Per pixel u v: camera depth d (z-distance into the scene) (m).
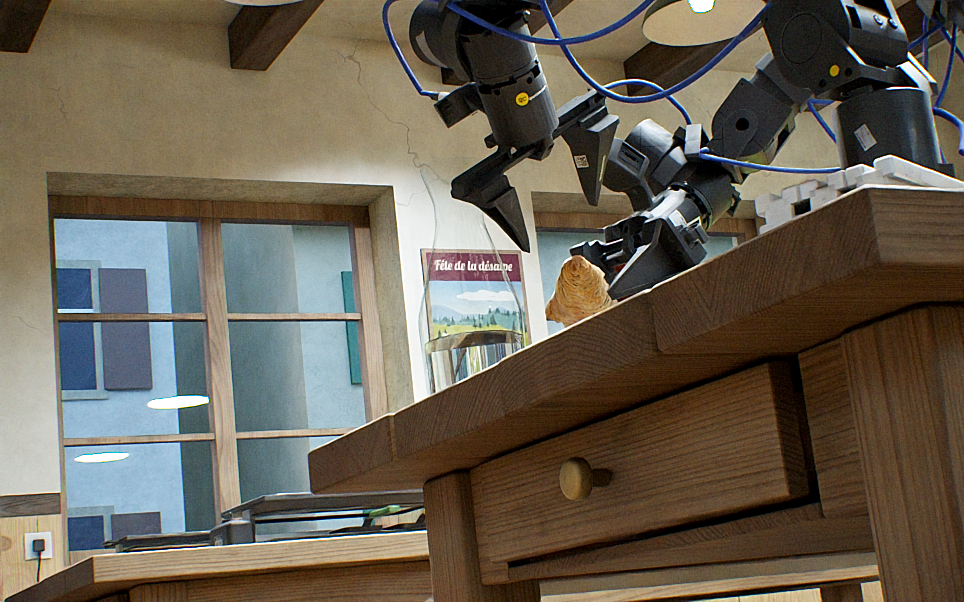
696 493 1.058
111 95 5.406
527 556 1.295
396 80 5.951
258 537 2.915
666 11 3.878
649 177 1.469
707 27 3.938
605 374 1.010
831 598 3.900
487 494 1.345
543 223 6.391
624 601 2.878
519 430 1.216
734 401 1.019
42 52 5.333
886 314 0.903
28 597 2.872
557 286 1.355
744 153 1.442
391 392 5.825
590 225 6.496
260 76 5.690
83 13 5.430
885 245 0.775
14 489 4.911
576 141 1.343
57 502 4.961
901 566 0.882
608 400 1.113
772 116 1.442
